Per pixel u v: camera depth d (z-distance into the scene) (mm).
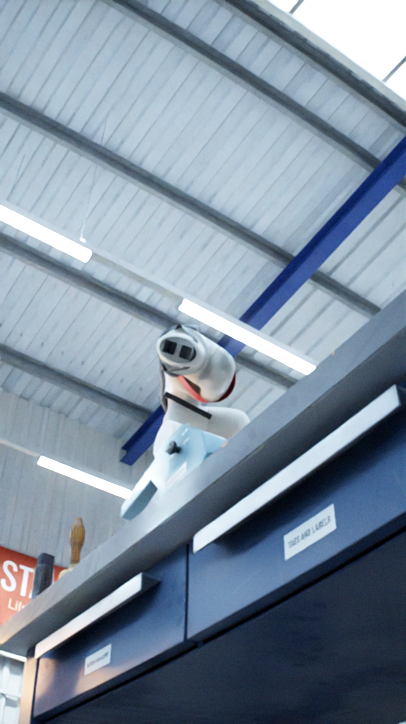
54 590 1043
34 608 1081
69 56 6074
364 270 7649
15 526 7619
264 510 771
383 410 633
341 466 695
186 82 6289
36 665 1096
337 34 5952
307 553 682
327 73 6089
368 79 6135
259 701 929
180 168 6806
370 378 675
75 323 8012
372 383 680
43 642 1040
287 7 5793
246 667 835
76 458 8629
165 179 6876
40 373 8259
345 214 6993
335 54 5980
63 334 8056
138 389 8692
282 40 5884
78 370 8415
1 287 7604
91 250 5070
